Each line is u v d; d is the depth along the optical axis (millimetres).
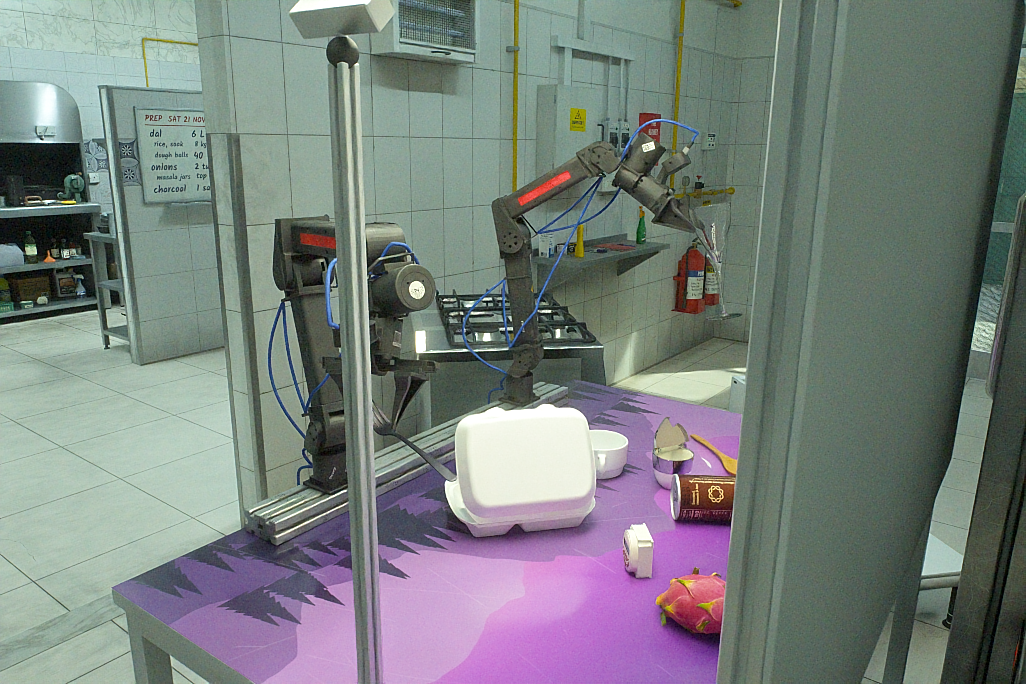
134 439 3881
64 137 6521
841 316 479
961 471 3586
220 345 5635
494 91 3466
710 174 5529
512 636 967
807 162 408
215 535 2937
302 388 2868
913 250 678
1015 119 4616
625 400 1876
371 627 781
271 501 1238
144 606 1021
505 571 1115
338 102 654
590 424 1711
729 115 5628
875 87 455
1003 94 1182
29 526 2987
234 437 2824
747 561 483
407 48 2843
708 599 942
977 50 829
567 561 1144
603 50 4054
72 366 5137
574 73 3947
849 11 382
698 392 4718
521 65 3590
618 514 1292
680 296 5324
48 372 4998
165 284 5216
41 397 4505
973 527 1251
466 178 3412
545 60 3732
